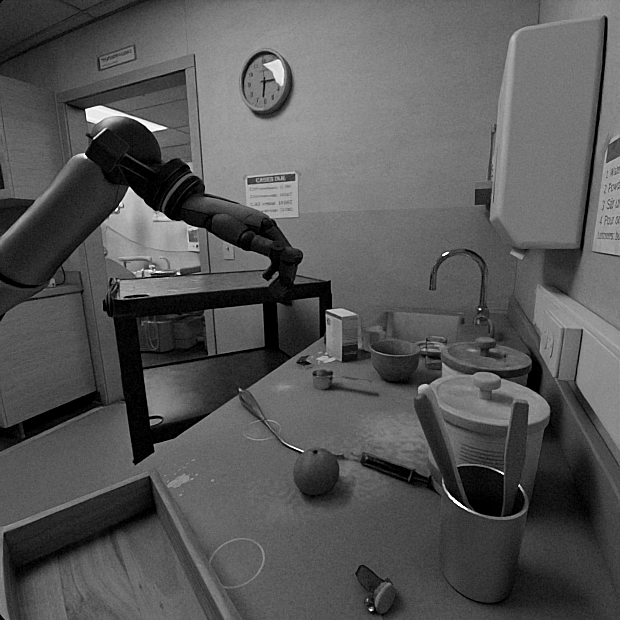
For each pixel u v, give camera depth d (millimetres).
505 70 595
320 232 1663
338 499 429
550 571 330
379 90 1438
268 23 1564
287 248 382
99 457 1972
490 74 1278
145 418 988
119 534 367
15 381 2108
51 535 343
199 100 1782
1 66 2352
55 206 391
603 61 509
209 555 354
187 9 1708
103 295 2492
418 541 368
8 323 2056
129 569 327
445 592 314
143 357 3626
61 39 2077
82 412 2489
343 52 1464
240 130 1723
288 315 1823
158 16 1780
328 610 300
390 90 1422
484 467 344
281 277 408
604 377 355
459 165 1378
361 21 1413
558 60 518
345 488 448
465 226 1413
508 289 1396
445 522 316
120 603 295
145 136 377
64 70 2115
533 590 313
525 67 535
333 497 432
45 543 341
